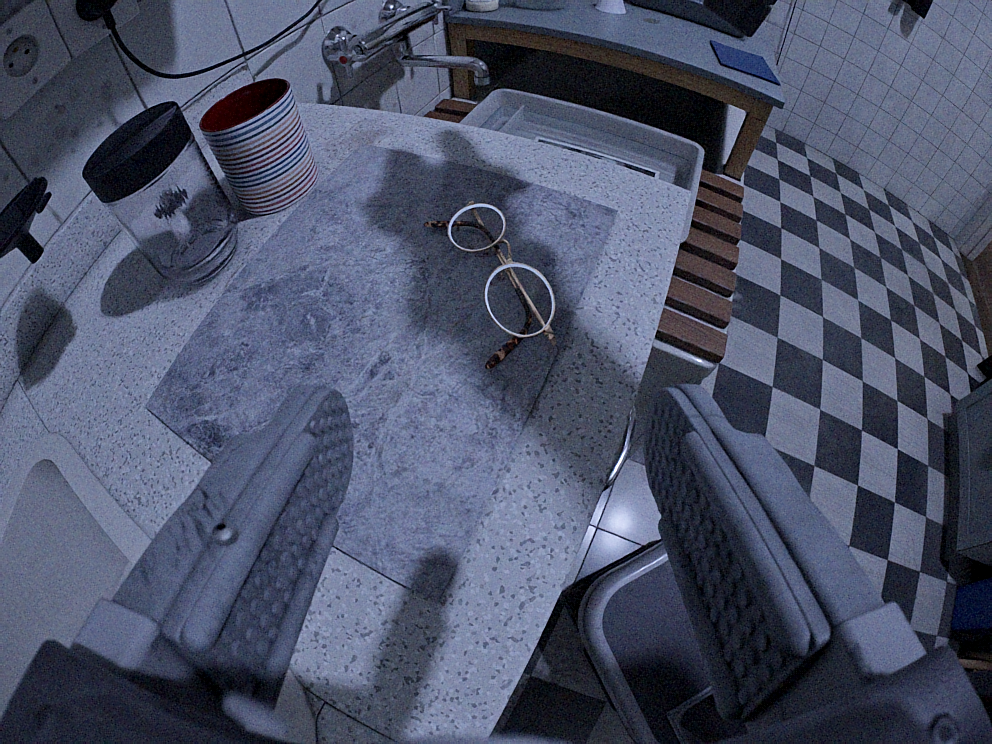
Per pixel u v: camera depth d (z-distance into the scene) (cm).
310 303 28.6
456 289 28.8
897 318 132.0
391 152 36.3
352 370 26.2
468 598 20.6
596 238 30.8
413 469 23.4
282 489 6.6
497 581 21.0
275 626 6.1
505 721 81.3
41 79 16.7
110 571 32.5
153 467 23.4
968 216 143.4
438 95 86.3
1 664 16.0
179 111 20.7
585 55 69.7
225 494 6.0
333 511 9.4
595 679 85.5
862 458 106.8
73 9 15.3
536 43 71.3
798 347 125.6
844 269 142.7
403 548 21.4
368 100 66.7
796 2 123.6
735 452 6.9
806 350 125.0
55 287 28.9
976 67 78.5
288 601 6.6
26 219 15.9
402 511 22.3
